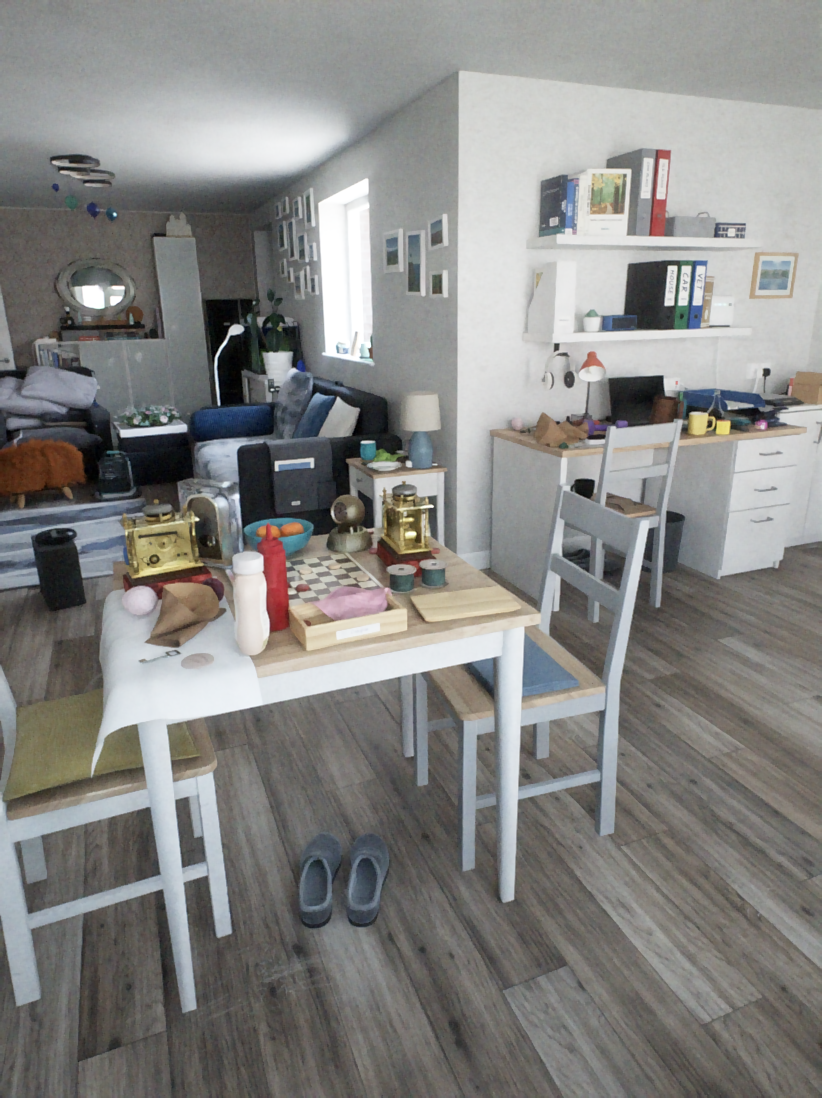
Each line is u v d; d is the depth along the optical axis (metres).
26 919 1.409
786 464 3.554
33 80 3.108
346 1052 1.354
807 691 2.577
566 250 3.496
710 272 3.843
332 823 1.956
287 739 2.342
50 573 3.336
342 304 5.489
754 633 3.034
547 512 3.220
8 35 2.601
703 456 3.610
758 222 3.865
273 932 1.617
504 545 3.641
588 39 2.735
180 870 1.336
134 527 1.488
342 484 4.053
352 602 1.419
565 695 1.709
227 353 7.805
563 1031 1.386
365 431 4.223
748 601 3.359
